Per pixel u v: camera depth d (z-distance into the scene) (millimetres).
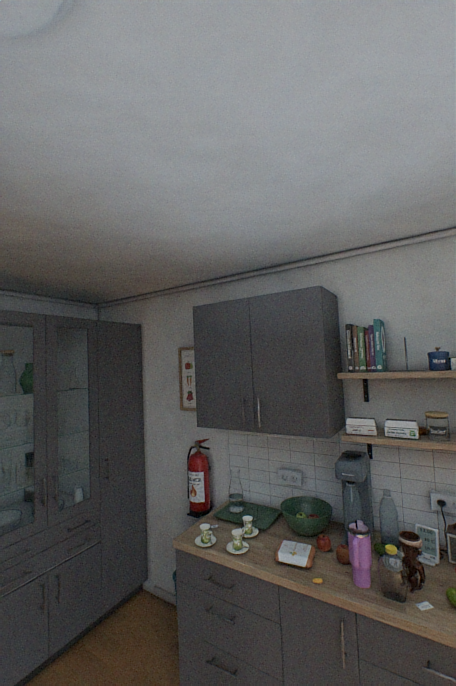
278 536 1715
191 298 2466
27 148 890
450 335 1582
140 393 2696
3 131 824
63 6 524
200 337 1972
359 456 1643
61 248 1629
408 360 1676
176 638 2163
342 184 1141
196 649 1647
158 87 713
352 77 709
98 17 566
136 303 2794
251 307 1786
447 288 1593
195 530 1813
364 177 1103
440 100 783
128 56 639
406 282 1690
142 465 2662
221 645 1567
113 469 2420
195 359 1988
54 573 2004
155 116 796
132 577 2501
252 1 551
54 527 2023
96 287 2434
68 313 2822
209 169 1021
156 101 751
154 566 2599
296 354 1639
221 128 845
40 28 557
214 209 1286
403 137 910
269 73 690
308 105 781
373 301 1774
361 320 1804
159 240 1578
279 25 593
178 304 2535
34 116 780
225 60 656
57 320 2130
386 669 1188
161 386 2610
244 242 1651
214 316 1920
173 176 1051
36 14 498
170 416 2549
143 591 2630
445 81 729
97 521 2279
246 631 1497
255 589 1477
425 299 1642
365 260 1801
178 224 1409
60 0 499
